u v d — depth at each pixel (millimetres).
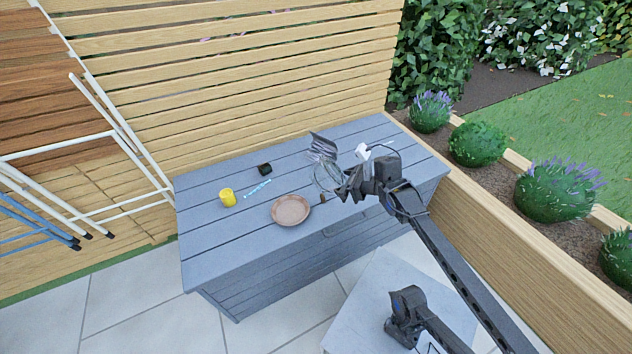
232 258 803
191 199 978
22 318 1172
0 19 590
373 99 1464
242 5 862
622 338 816
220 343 1096
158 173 1059
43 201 977
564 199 977
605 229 1071
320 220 904
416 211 527
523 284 1084
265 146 1315
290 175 1067
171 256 1387
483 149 1241
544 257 960
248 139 1237
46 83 700
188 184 1035
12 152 790
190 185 1031
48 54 721
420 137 1571
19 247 1052
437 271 1316
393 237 1391
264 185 1028
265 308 1195
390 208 571
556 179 971
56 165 883
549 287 982
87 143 876
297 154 1165
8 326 1149
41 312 1190
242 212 932
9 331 1135
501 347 341
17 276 1136
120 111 900
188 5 796
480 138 1241
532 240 1007
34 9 604
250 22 908
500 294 1221
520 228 1047
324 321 1155
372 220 1093
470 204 1199
